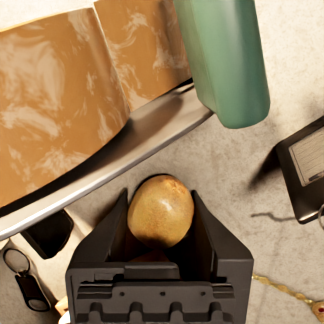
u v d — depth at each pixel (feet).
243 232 0.824
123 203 0.707
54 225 0.860
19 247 1.030
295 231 0.791
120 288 0.476
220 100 0.308
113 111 0.422
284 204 0.762
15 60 0.313
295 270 0.846
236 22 0.269
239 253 0.550
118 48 0.467
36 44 0.325
